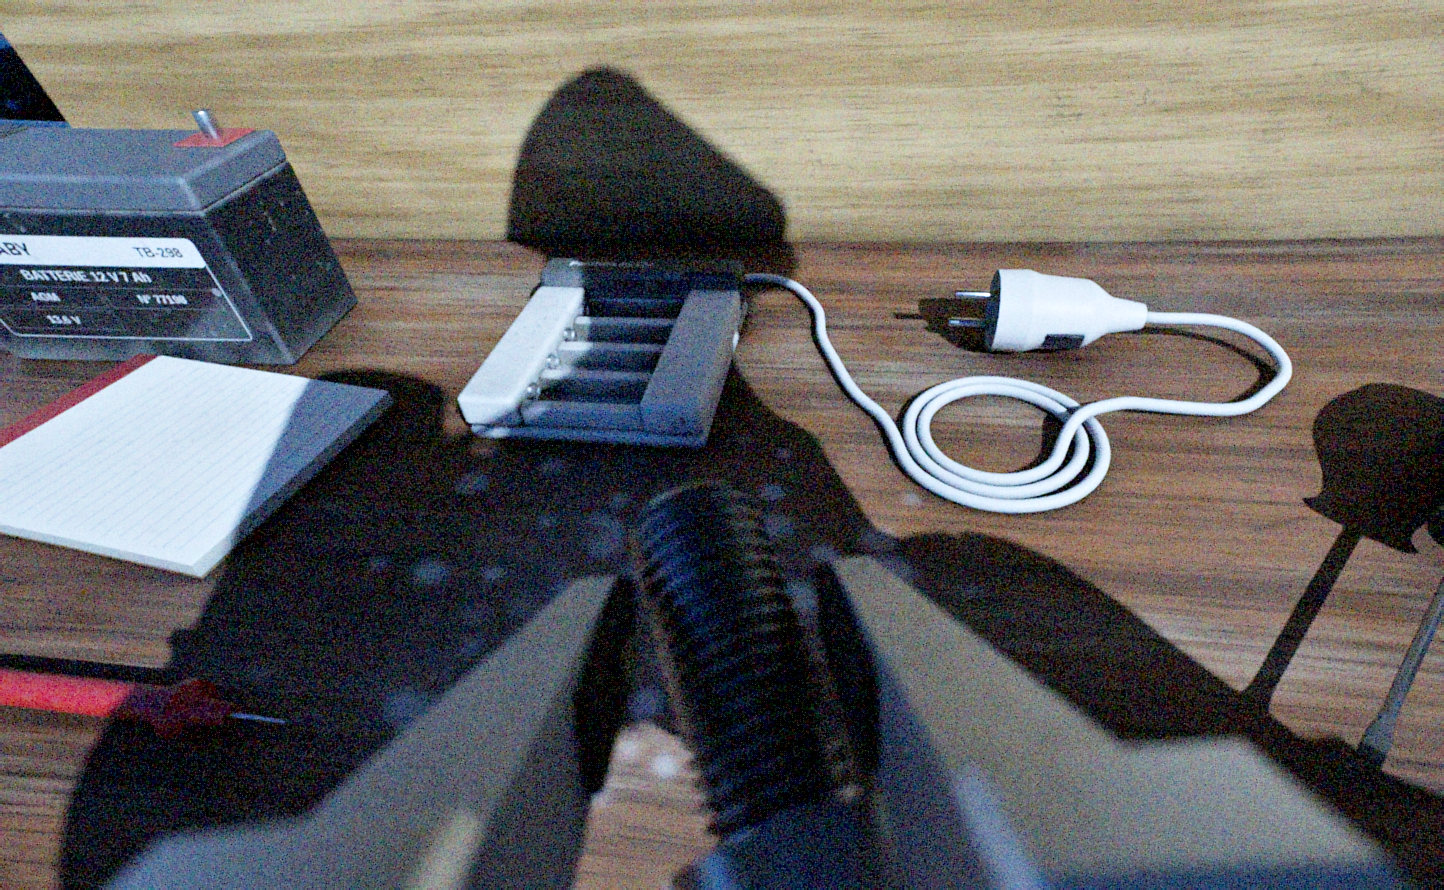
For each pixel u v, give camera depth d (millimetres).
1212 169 388
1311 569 240
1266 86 362
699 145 420
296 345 377
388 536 280
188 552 269
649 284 366
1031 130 389
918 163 408
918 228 432
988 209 419
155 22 427
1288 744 199
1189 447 286
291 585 265
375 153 455
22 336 384
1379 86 356
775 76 390
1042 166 399
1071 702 211
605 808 198
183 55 436
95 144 353
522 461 308
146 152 342
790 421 316
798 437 307
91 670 245
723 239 456
